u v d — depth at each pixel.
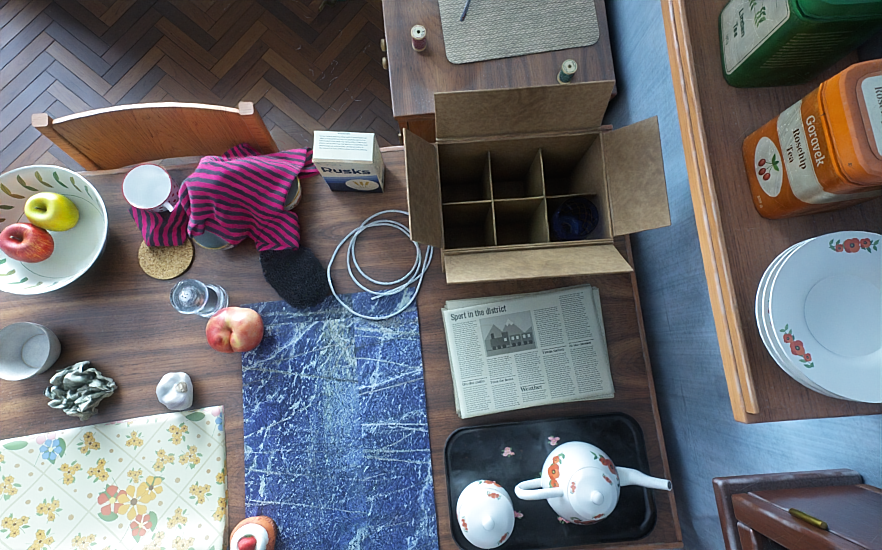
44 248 0.919
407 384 0.937
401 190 0.996
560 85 0.723
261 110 1.819
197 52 1.851
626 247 0.979
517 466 0.916
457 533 0.897
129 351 0.951
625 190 0.765
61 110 1.817
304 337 0.950
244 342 0.882
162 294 0.966
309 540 0.898
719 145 0.483
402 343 0.948
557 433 0.924
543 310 0.940
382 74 1.840
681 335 0.882
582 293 0.944
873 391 0.415
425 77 0.998
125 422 0.929
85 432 0.927
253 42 1.857
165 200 0.931
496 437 0.923
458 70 1.000
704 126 0.474
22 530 0.901
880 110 0.368
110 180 0.999
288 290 0.942
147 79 1.836
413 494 0.909
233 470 0.919
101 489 0.912
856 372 0.419
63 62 1.843
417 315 0.956
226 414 0.933
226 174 0.872
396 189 0.997
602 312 0.960
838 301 0.437
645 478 0.830
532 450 0.920
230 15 1.872
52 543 0.898
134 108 0.931
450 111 0.750
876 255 0.432
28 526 0.902
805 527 0.437
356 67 1.844
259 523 0.854
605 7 1.085
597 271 0.699
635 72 0.965
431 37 1.010
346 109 1.822
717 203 0.463
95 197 0.926
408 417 0.928
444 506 0.909
